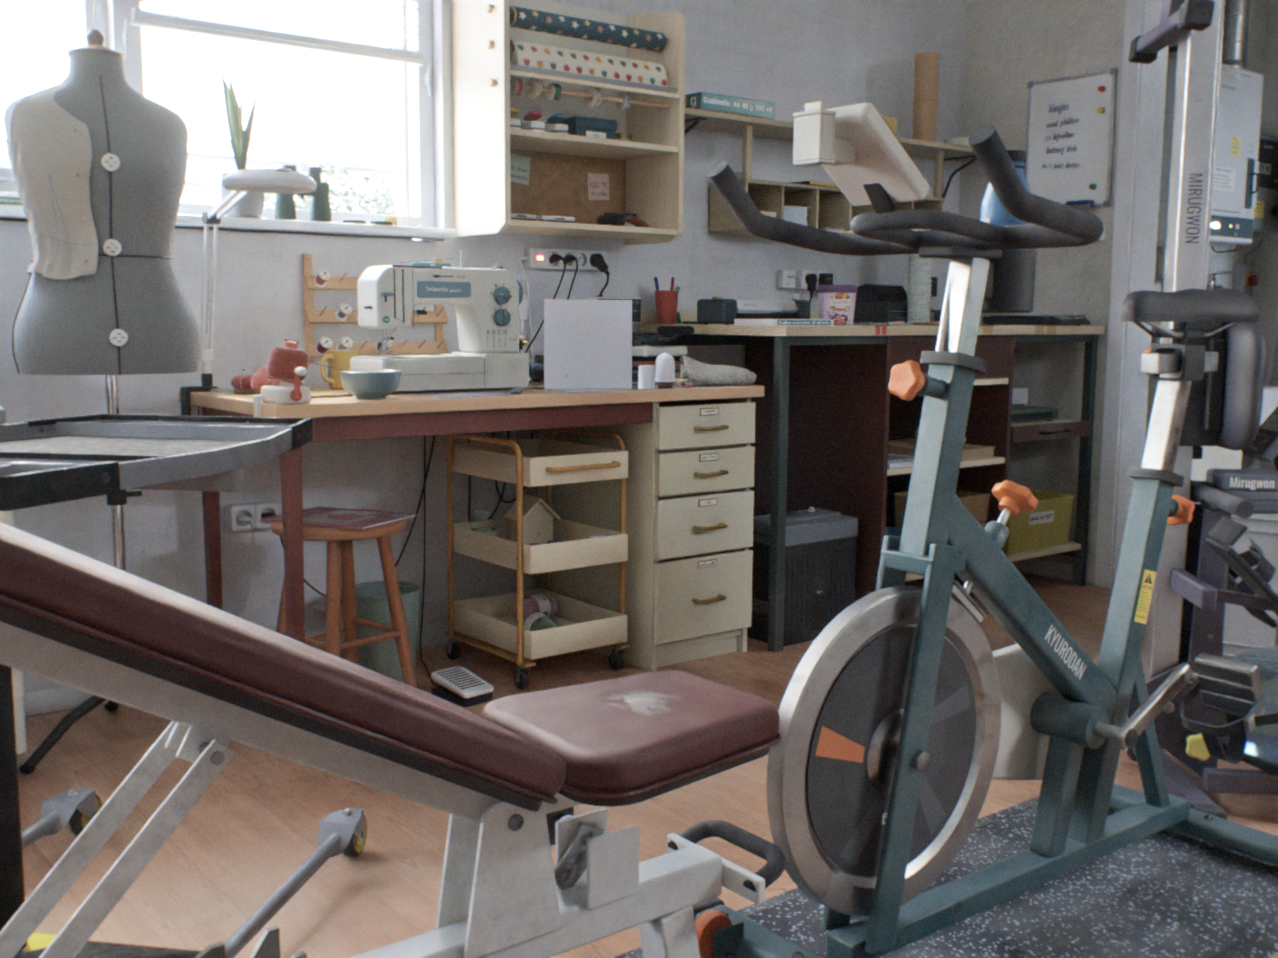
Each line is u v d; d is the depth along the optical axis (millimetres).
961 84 4715
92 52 2535
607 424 3161
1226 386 2331
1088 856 2026
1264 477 2359
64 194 2485
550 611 3461
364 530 2794
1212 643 2408
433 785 1268
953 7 4642
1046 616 1887
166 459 1559
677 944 1489
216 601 3094
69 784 2510
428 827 2311
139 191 2545
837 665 1624
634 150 3564
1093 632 3780
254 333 3167
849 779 1672
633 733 1341
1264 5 5992
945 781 1801
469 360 3037
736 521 3432
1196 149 2313
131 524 3032
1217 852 2202
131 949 1644
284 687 1047
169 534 3090
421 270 2970
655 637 3311
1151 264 4328
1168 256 2380
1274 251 6072
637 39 3511
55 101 2495
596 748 1294
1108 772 2040
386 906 2002
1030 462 4617
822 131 1497
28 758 2573
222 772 2581
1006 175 1391
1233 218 5238
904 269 4630
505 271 3112
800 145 1520
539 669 3346
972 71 4687
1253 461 5967
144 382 3015
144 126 2557
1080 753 1988
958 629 1771
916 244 1745
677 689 1500
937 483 1697
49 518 2917
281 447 1877
